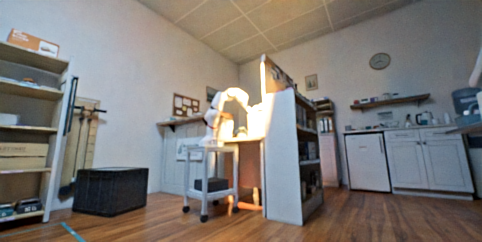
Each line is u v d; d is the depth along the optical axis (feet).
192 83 11.882
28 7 6.204
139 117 8.855
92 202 5.765
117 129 8.015
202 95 12.498
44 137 6.171
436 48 9.053
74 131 6.743
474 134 4.330
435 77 8.931
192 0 9.491
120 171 5.753
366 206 6.197
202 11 10.236
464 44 8.502
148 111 9.257
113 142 7.832
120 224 4.877
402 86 9.630
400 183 7.750
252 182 7.173
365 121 10.382
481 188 6.881
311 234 4.142
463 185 6.732
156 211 5.966
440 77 8.827
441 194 7.166
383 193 8.073
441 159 7.157
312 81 12.473
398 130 8.032
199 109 12.055
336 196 7.670
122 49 8.566
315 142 7.174
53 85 6.500
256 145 7.301
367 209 5.872
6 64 5.675
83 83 7.214
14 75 5.783
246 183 7.328
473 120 4.246
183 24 11.244
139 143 8.715
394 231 4.220
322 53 12.355
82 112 6.999
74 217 5.454
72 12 7.179
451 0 8.968
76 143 6.751
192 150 5.818
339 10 10.282
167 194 8.487
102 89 7.722
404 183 7.676
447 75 8.694
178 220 5.132
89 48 7.508
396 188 7.974
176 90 10.798
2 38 5.666
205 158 5.202
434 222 4.702
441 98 8.707
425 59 9.239
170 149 9.220
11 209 4.709
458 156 6.906
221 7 9.973
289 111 5.220
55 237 4.126
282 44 13.446
